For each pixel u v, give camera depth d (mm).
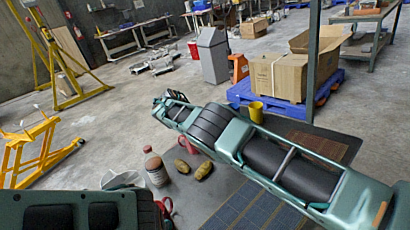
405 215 224
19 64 5094
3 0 4659
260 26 5340
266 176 327
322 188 278
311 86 1621
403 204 233
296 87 2116
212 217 709
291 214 666
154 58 4467
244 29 5486
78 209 224
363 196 249
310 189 285
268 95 2419
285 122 1068
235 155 344
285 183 306
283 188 290
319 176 288
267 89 2387
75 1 5541
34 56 4981
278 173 305
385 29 3275
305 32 2571
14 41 4937
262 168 327
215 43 3154
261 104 1085
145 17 6909
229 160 342
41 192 198
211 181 843
